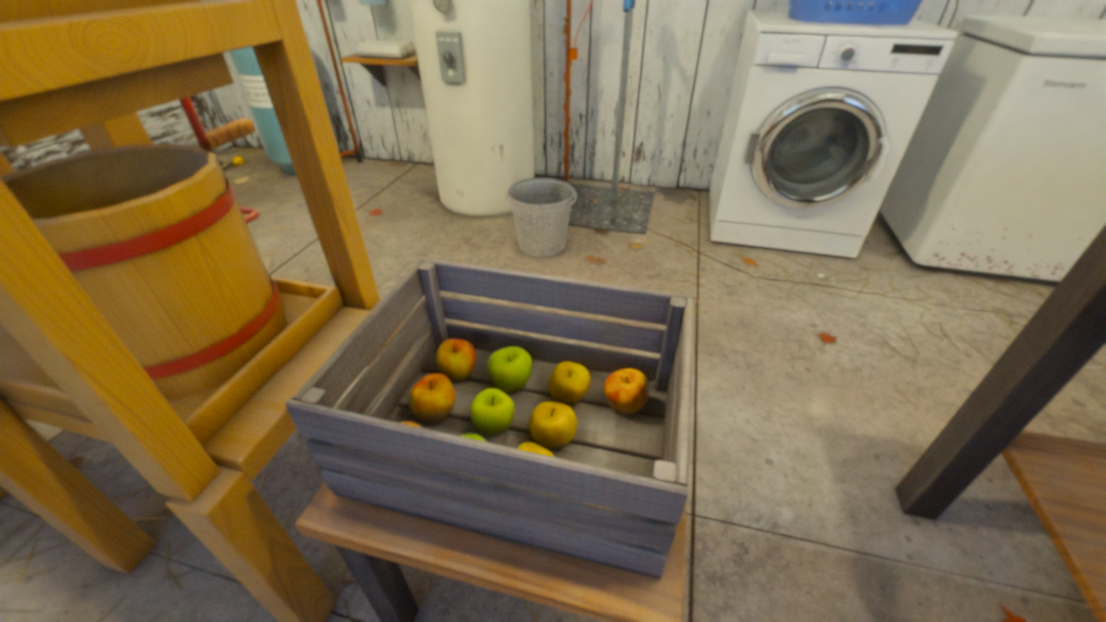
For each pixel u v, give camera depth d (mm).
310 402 546
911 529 1060
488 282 786
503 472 512
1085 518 789
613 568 587
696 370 1471
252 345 766
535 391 811
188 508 619
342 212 830
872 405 1352
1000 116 1533
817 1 1587
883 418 1314
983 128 1585
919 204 1917
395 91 2664
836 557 1013
